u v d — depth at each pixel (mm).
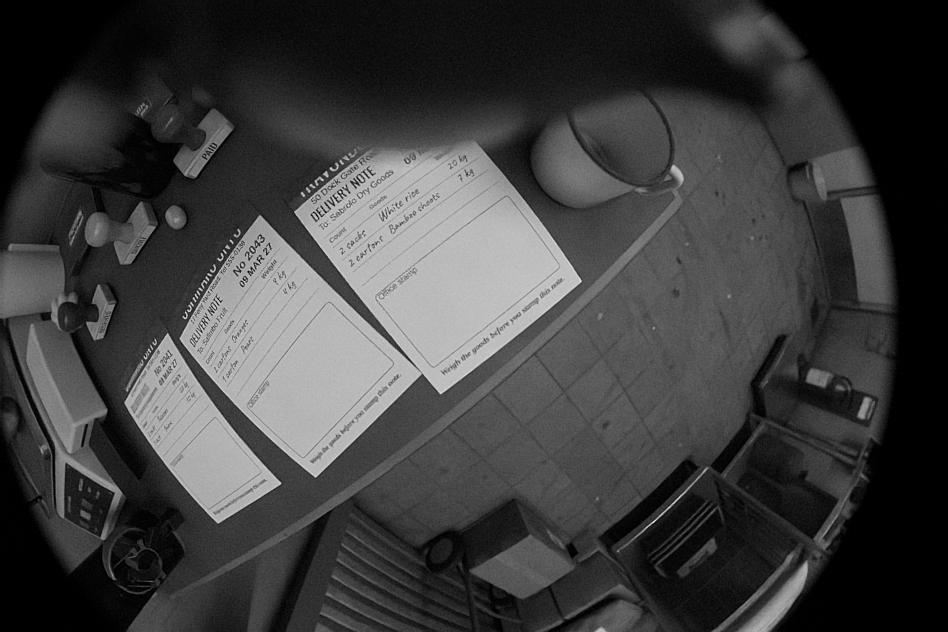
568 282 227
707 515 792
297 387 227
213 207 206
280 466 238
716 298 1021
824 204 814
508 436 1039
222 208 207
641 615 775
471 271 222
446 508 1071
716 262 1000
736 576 714
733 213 975
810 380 977
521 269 224
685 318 1022
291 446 234
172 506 242
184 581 265
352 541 887
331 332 223
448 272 222
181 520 239
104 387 218
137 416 223
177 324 214
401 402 235
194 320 215
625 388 1042
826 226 874
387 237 216
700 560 876
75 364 185
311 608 516
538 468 1066
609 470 1091
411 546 1094
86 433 177
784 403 1029
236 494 239
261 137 201
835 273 939
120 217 196
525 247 222
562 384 1024
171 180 198
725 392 1090
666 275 994
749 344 1068
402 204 213
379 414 233
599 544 1057
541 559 879
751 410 1128
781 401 1022
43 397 141
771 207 981
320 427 232
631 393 1047
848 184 564
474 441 1035
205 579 265
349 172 208
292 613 463
